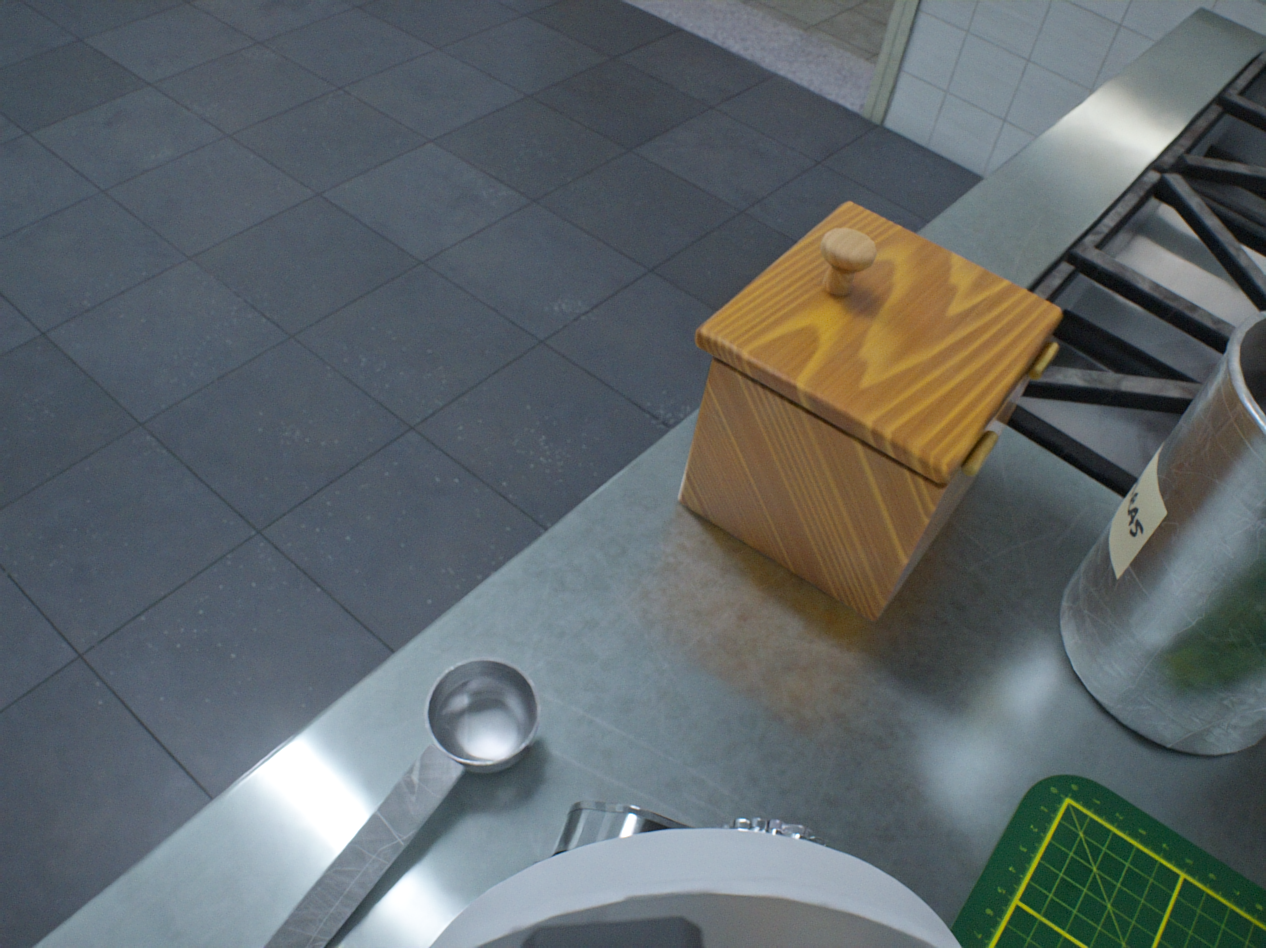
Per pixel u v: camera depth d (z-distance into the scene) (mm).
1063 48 2157
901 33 2368
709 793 387
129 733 1314
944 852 382
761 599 447
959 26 2278
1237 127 931
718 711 410
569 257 2047
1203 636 375
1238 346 355
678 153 2339
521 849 365
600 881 124
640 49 2647
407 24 2604
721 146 2380
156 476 1587
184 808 1261
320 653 1427
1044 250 647
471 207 2118
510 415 1756
